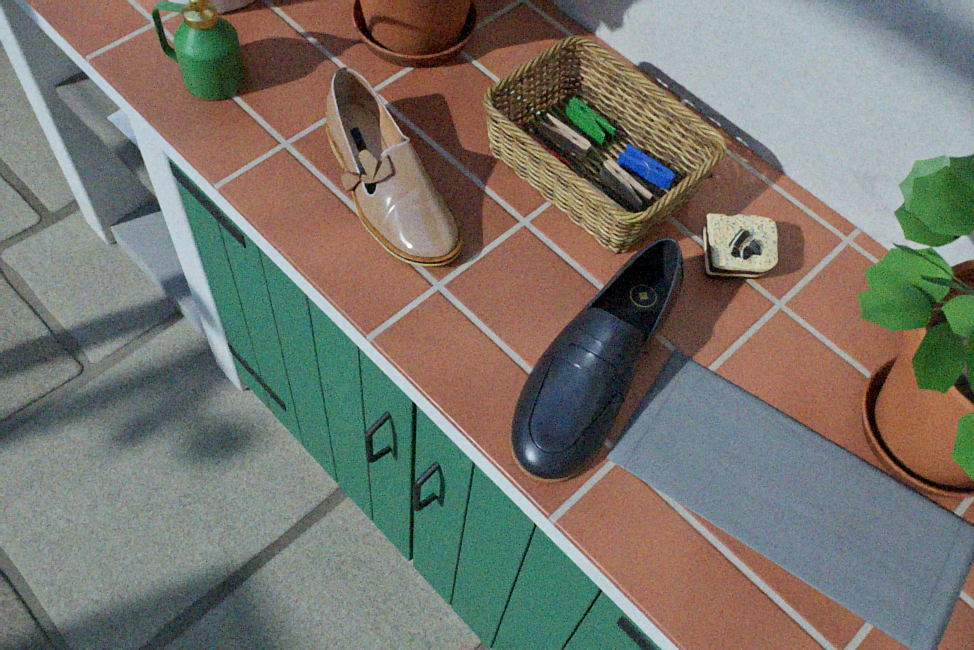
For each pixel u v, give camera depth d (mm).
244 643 1641
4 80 2287
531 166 1088
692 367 1014
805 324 1056
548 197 1117
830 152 1104
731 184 1157
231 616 1664
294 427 1720
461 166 1143
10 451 1795
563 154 1156
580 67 1174
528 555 1130
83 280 2005
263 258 1227
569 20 1292
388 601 1697
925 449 903
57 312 1960
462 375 992
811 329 1053
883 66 986
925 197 827
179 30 1114
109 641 1628
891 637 878
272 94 1183
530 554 1122
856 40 992
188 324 1967
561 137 1143
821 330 1054
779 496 943
